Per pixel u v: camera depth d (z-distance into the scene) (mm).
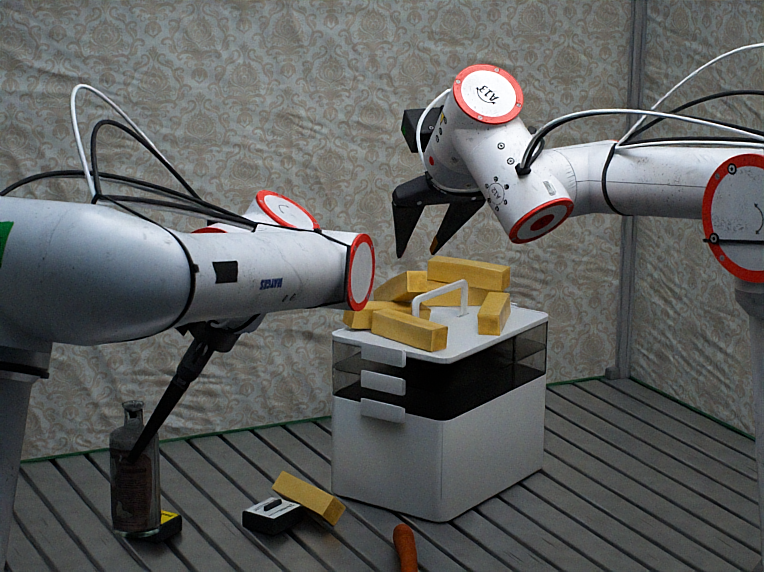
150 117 2565
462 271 2572
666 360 2931
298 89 2658
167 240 1426
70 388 2607
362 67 2697
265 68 2627
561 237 2930
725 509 2467
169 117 2578
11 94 2466
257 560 2269
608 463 2633
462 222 2160
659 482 2554
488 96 1929
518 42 2808
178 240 1435
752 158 1557
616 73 2903
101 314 1398
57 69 2487
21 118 2481
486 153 1914
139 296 1401
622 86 2914
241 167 2647
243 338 2714
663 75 2856
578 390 2965
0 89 2458
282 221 1879
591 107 2897
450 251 2842
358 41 2684
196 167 2615
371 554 2292
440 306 2584
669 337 2916
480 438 2434
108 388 2634
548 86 2851
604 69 2891
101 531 2354
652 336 2961
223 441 2730
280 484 2447
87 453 2736
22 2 2443
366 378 2402
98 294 1391
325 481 2544
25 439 2595
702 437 2744
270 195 1925
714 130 2748
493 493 2488
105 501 2458
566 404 2893
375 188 2755
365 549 2308
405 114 2102
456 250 2846
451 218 2145
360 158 2731
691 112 2798
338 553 2294
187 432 2709
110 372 2630
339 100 2693
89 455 2639
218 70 2595
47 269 1391
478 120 1911
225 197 2647
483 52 2784
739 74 2677
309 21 2640
